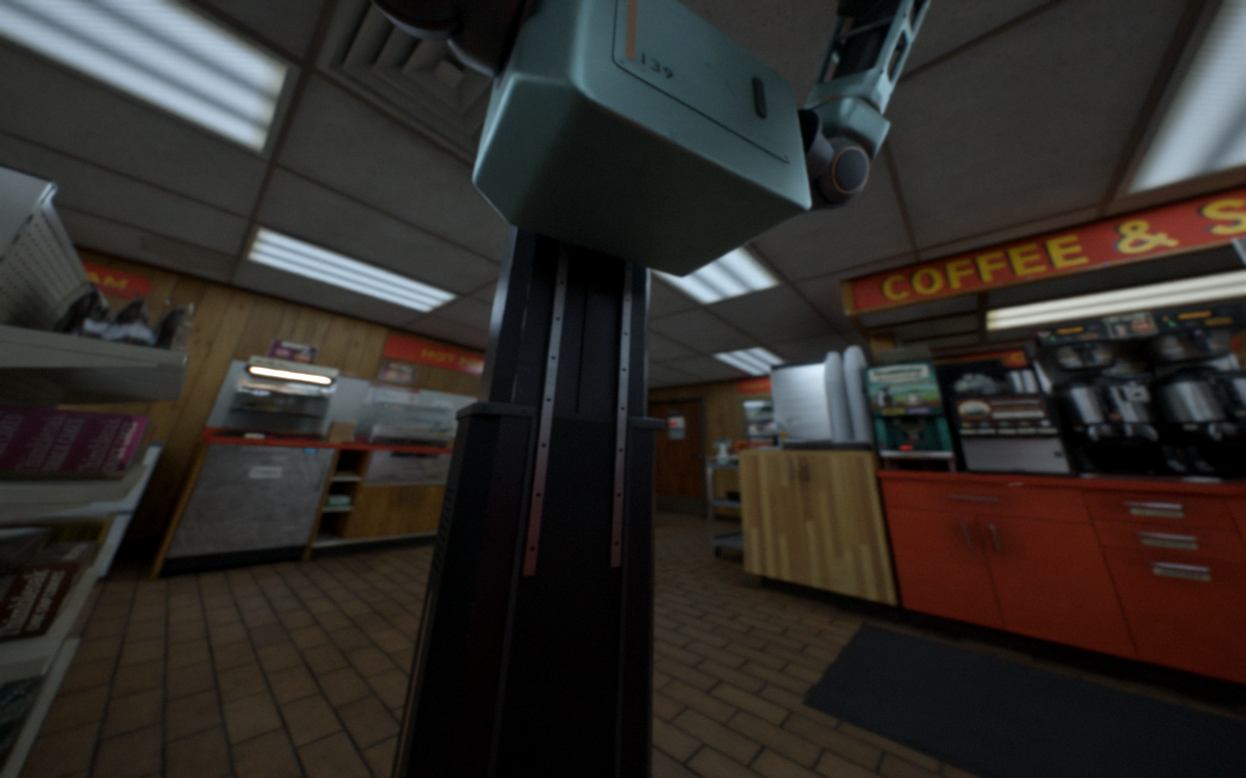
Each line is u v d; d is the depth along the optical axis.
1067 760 0.930
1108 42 1.033
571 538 0.372
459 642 0.311
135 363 0.663
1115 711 1.138
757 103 0.371
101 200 1.911
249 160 1.597
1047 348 1.748
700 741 0.944
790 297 2.656
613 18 0.304
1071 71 1.110
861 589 1.834
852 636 1.580
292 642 1.335
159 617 1.480
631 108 0.283
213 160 1.607
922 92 1.189
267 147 1.509
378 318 3.436
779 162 0.367
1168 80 1.115
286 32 1.099
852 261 2.162
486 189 0.395
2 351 0.572
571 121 0.284
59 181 1.782
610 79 0.281
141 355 0.668
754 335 3.450
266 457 2.255
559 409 0.409
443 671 0.307
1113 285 1.853
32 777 0.764
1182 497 1.336
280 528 2.240
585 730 0.332
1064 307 2.089
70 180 1.772
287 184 1.734
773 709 1.082
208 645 1.291
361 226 2.034
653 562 0.422
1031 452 1.732
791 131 0.397
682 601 1.901
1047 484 1.534
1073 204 1.644
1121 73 1.110
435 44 1.122
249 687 1.077
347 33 1.100
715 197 0.356
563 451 0.392
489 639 0.318
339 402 3.200
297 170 1.642
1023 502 1.575
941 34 1.030
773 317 3.021
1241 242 1.444
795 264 2.221
